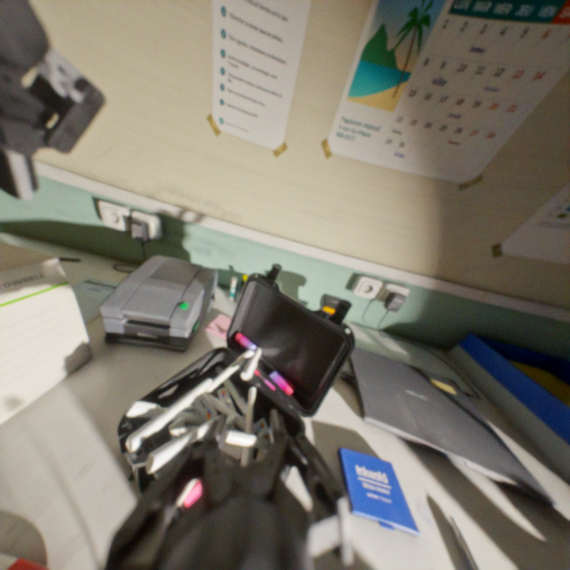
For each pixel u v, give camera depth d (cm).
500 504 45.9
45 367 39.6
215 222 70.0
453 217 62.9
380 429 49.6
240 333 50.6
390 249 69.1
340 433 46.1
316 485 14.3
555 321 75.4
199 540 9.5
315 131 56.3
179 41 52.8
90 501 32.2
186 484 16.6
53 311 37.2
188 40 52.5
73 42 56.2
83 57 57.0
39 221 79.8
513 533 43.1
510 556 40.5
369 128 54.9
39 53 14.6
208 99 56.3
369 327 86.0
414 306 78.6
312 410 39.0
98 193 70.5
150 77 56.3
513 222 62.5
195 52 53.1
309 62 51.1
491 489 47.4
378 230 66.6
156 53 54.3
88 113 17.3
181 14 51.1
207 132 59.5
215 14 50.2
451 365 78.0
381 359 66.9
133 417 34.1
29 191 17.9
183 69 54.6
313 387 41.3
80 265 74.6
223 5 49.5
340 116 54.4
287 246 71.1
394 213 63.7
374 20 48.0
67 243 82.9
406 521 37.4
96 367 46.2
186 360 51.4
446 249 67.4
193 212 69.3
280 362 45.0
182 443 32.5
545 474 54.3
